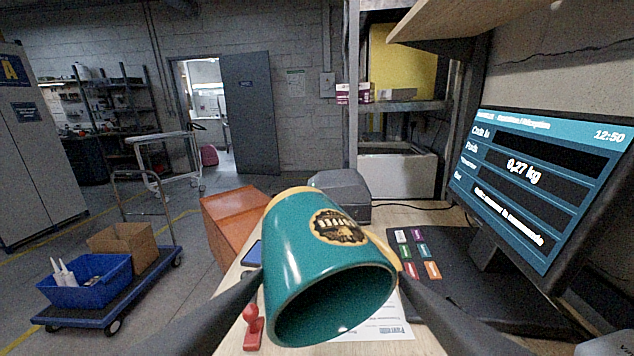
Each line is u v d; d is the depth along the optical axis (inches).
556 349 16.20
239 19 146.18
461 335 3.00
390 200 43.31
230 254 50.56
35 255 89.56
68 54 162.83
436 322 3.64
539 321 16.77
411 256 24.42
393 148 51.75
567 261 13.18
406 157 40.63
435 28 25.05
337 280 7.61
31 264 84.46
